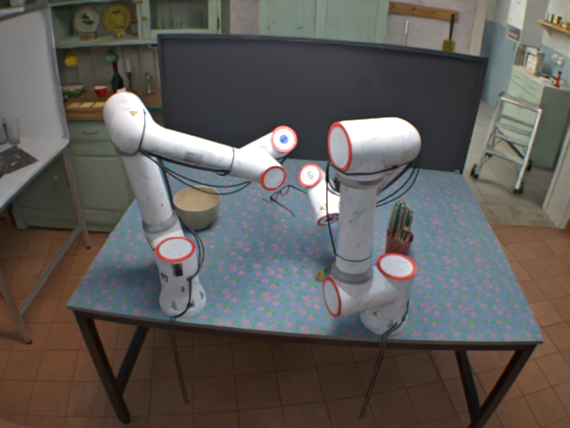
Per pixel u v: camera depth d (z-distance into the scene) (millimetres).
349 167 958
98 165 2549
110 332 2156
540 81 3768
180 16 2461
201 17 2462
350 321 1297
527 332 1249
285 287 1417
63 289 2400
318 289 1413
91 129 2407
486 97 5897
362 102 2017
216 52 1938
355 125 951
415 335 1251
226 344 2144
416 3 2352
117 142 1002
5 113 2257
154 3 2382
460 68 1874
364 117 2057
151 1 2328
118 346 2083
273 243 1614
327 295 1193
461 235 1696
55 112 2242
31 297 2041
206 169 1087
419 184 2043
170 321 1253
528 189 3667
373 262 1539
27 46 2028
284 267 1501
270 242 1618
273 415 1810
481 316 1315
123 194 2655
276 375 1998
